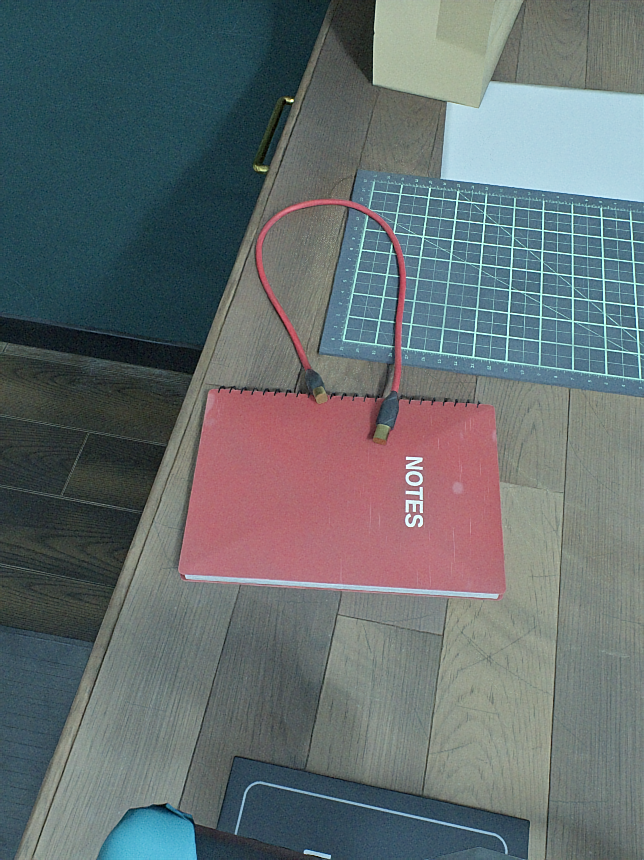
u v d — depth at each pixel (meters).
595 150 0.811
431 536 0.565
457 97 0.845
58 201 1.530
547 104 0.851
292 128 0.828
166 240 1.555
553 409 0.640
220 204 1.457
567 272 0.715
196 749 0.499
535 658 0.532
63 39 1.257
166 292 1.672
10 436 1.761
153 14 1.195
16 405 1.805
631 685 0.523
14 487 1.693
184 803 0.482
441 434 0.612
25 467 1.719
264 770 0.489
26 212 1.570
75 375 1.852
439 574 0.550
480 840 0.470
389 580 0.547
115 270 1.650
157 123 1.346
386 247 0.730
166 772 0.491
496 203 0.763
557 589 0.558
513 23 0.928
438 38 0.817
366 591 0.554
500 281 0.709
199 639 0.536
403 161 0.800
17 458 1.731
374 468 0.595
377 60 0.842
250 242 0.738
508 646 0.536
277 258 0.726
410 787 0.488
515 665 0.529
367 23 0.930
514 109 0.846
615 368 0.658
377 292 0.700
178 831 0.190
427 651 0.533
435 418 0.619
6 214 1.585
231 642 0.535
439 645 0.536
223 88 1.270
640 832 0.476
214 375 0.655
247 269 0.719
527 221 0.750
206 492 0.583
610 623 0.545
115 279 1.672
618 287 0.706
